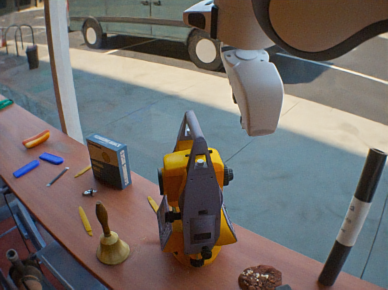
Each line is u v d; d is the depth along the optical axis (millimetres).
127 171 907
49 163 1025
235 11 332
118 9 6149
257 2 241
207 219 576
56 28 1056
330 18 207
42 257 1024
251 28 343
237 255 702
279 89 363
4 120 1343
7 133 1224
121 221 797
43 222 774
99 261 676
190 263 665
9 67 6436
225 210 705
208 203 557
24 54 7539
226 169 612
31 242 2008
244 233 764
